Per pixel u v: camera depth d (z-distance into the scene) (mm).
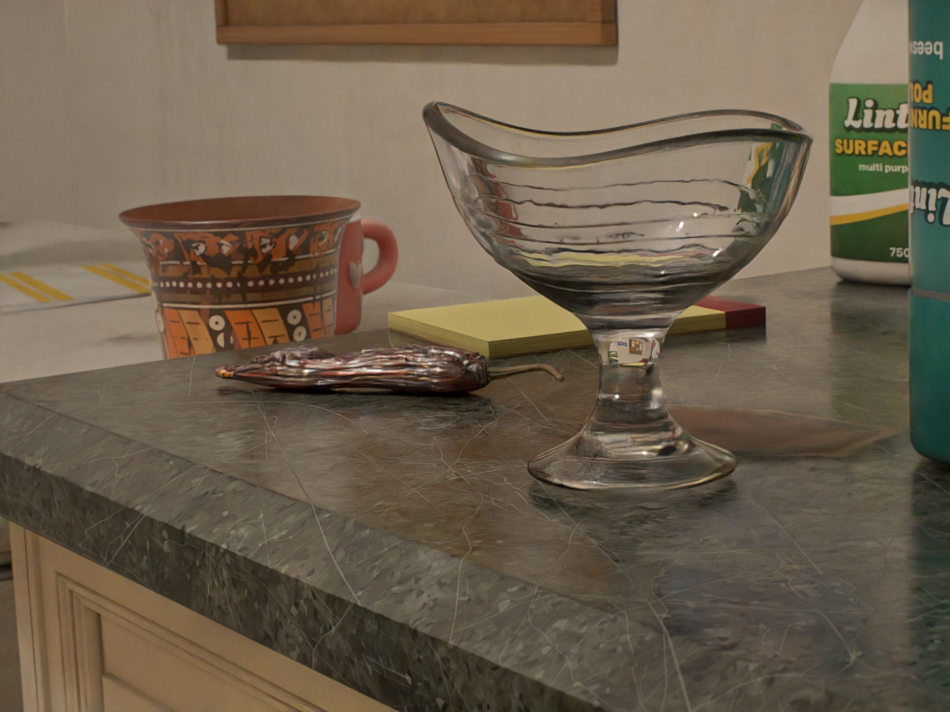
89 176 2212
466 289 1645
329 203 1235
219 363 907
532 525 617
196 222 1130
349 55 1745
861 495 637
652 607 532
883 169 1041
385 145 1717
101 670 863
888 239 1046
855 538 589
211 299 1152
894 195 1040
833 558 570
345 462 708
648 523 614
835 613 521
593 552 586
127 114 2115
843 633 505
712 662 493
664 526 610
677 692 490
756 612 525
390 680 580
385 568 599
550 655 526
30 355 1311
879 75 1036
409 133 1684
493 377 816
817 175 1302
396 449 725
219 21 1895
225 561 656
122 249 1843
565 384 830
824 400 780
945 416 655
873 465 675
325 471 696
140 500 713
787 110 1317
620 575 562
